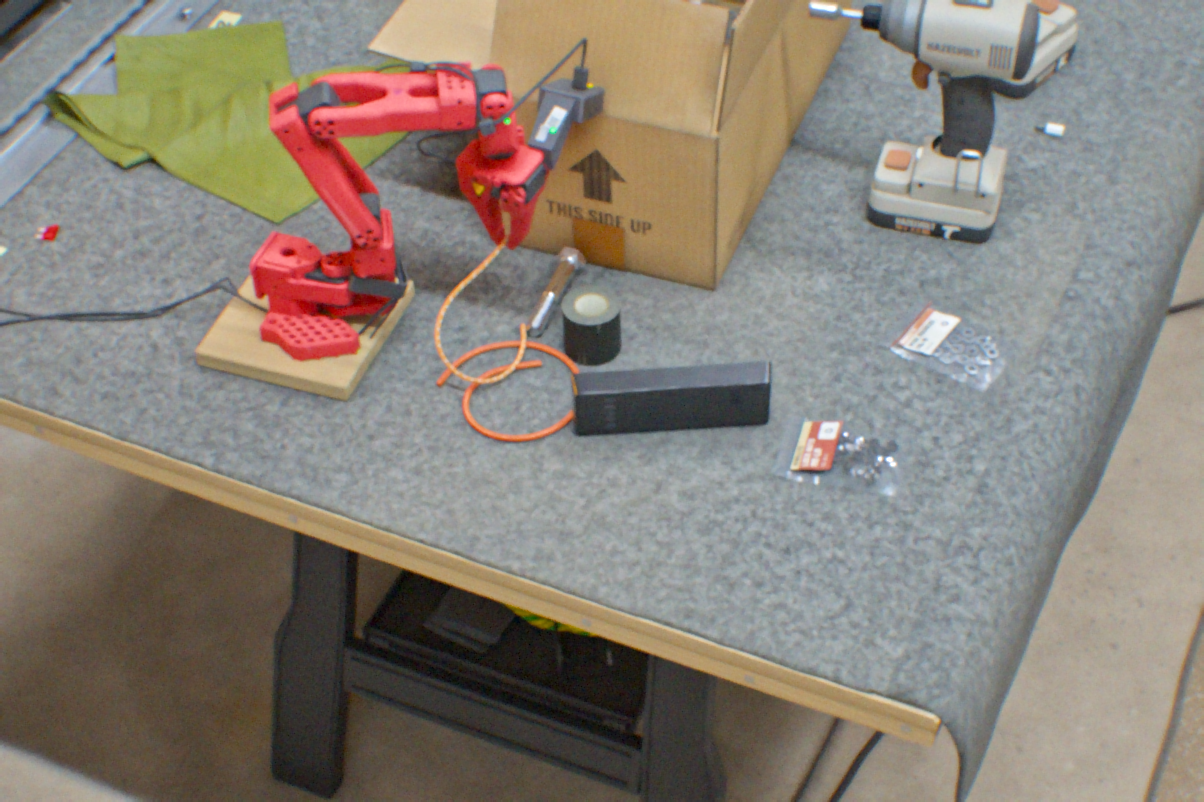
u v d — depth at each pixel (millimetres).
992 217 1816
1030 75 1976
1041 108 1981
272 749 2363
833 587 1544
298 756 2349
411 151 1948
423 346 1748
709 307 1777
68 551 2652
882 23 1720
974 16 1686
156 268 1831
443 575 1605
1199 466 2724
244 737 2431
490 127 1573
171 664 2513
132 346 1755
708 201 1721
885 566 1558
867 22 1730
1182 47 2052
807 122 1969
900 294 1785
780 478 1627
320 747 2325
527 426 1675
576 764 2172
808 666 1490
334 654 2237
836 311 1770
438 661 2208
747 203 1828
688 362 1727
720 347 1740
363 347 1722
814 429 1655
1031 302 1774
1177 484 2701
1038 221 1855
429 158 1939
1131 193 1880
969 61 1705
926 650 1495
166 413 1694
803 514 1599
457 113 1570
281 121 1560
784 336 1748
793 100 1908
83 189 1918
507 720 2183
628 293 1792
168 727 2443
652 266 1797
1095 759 2382
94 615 2572
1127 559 2607
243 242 1854
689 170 1705
